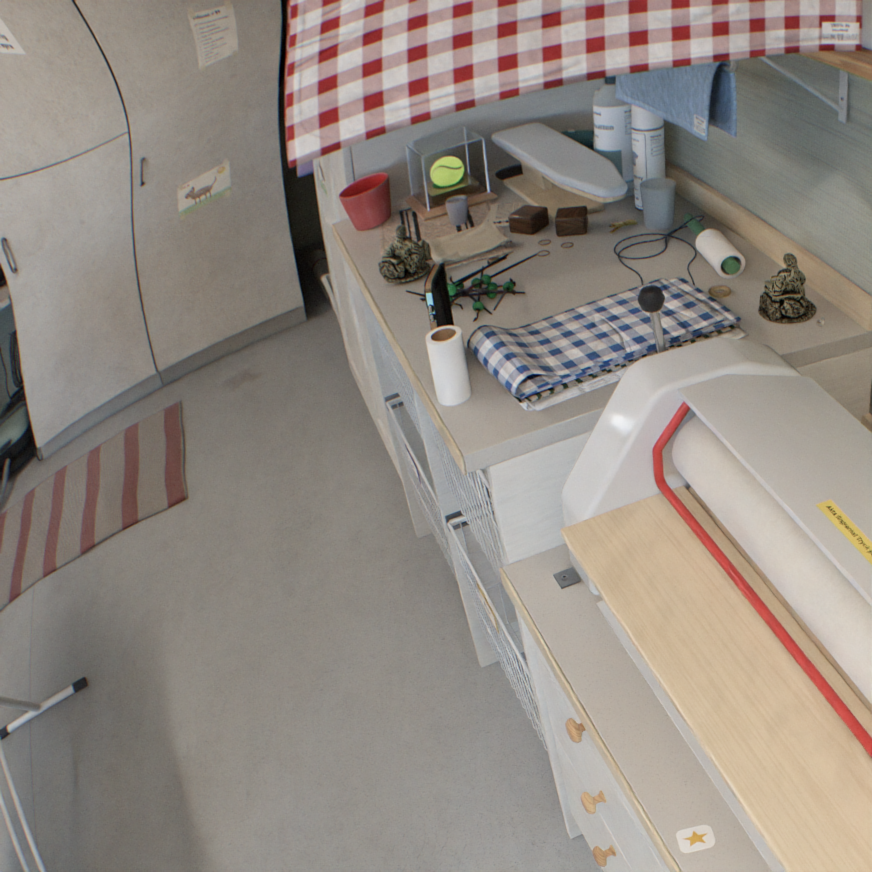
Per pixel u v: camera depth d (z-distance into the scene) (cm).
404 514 256.7
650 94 125.5
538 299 151.8
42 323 240.3
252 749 209.5
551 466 134.7
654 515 126.2
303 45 50.2
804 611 108.0
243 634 230.9
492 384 136.4
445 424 130.8
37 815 195.8
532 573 141.4
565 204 174.0
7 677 223.3
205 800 200.9
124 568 247.9
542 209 166.8
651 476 126.5
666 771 120.9
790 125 139.5
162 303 278.5
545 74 65.6
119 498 267.8
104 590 242.7
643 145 161.9
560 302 150.9
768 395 119.3
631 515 126.2
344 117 59.2
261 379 304.1
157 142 218.7
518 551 142.1
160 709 216.3
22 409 278.0
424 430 174.9
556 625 135.3
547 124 189.0
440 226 172.4
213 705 217.1
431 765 207.6
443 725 214.0
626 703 127.2
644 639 113.4
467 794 203.3
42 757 206.5
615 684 129.0
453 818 199.7
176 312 285.3
